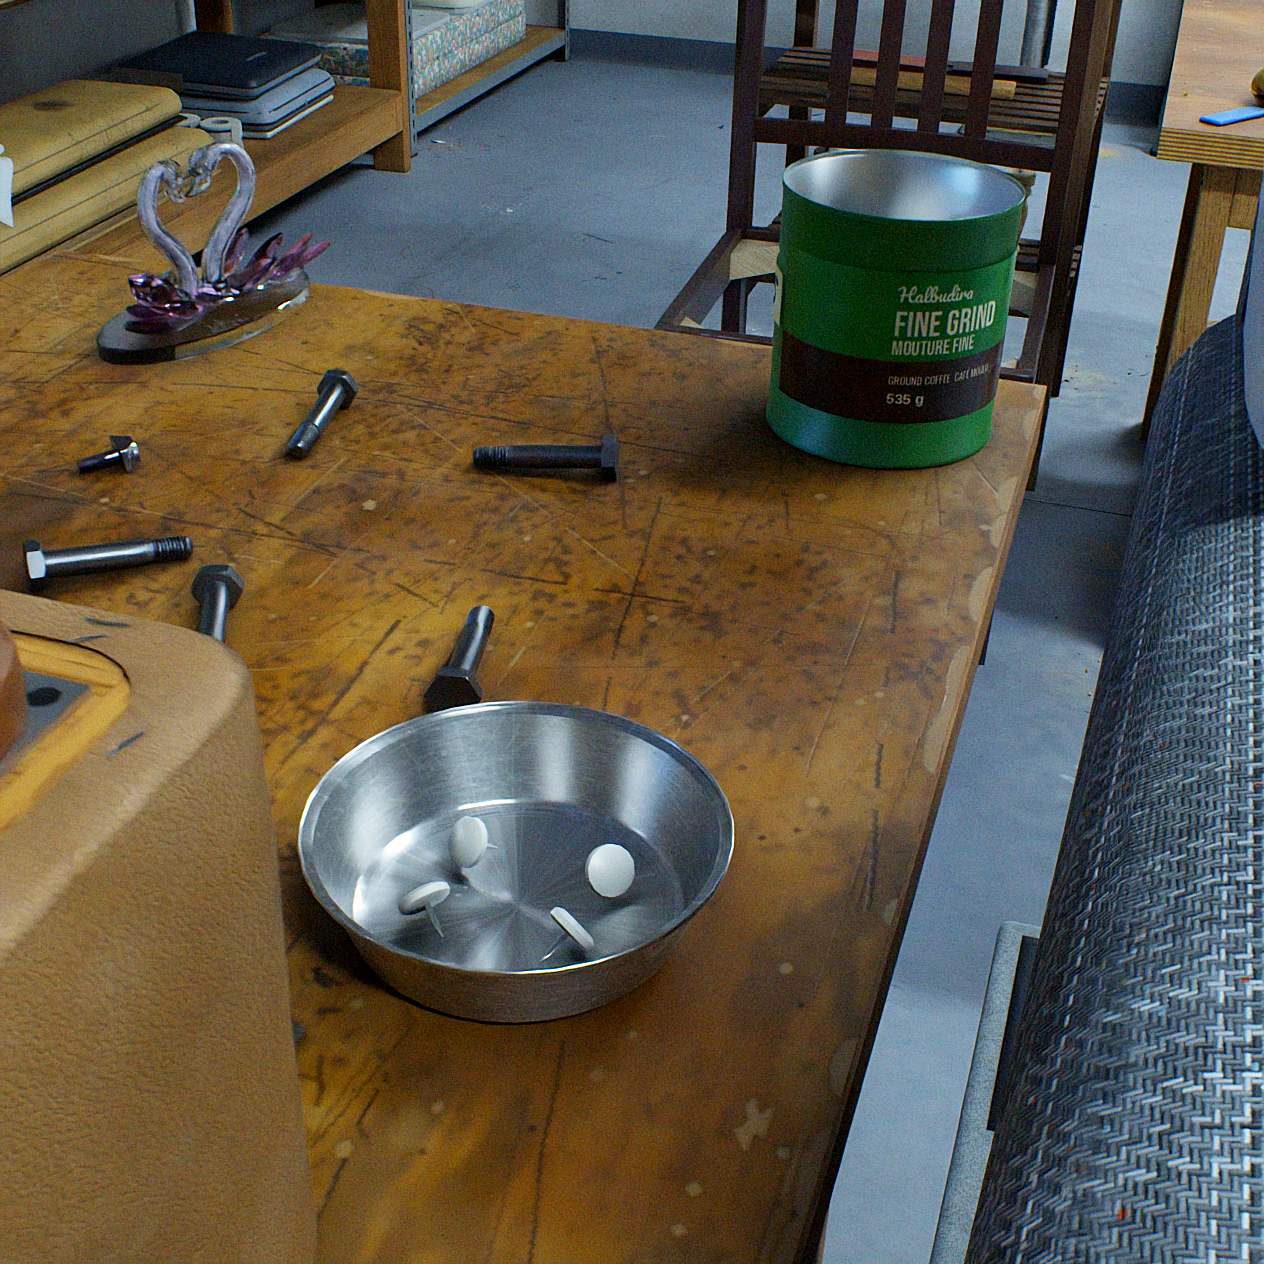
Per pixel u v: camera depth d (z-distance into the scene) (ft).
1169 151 6.401
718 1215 1.592
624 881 1.962
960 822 6.691
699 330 7.266
